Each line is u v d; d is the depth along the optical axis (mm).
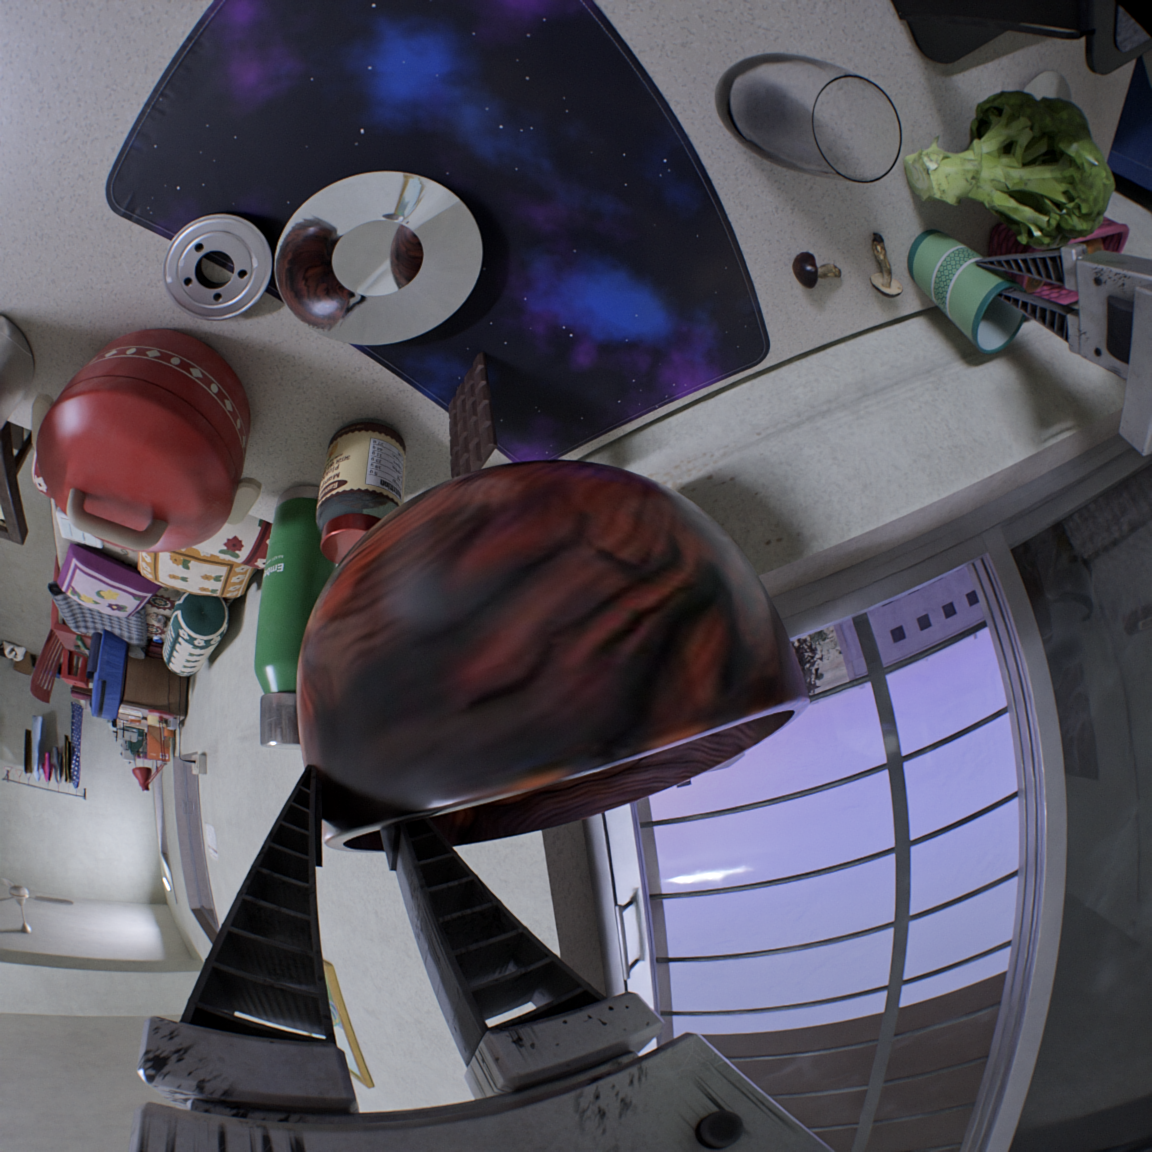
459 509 124
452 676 96
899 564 312
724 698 93
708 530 133
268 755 865
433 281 242
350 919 553
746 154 136
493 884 415
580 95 109
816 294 248
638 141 142
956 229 110
